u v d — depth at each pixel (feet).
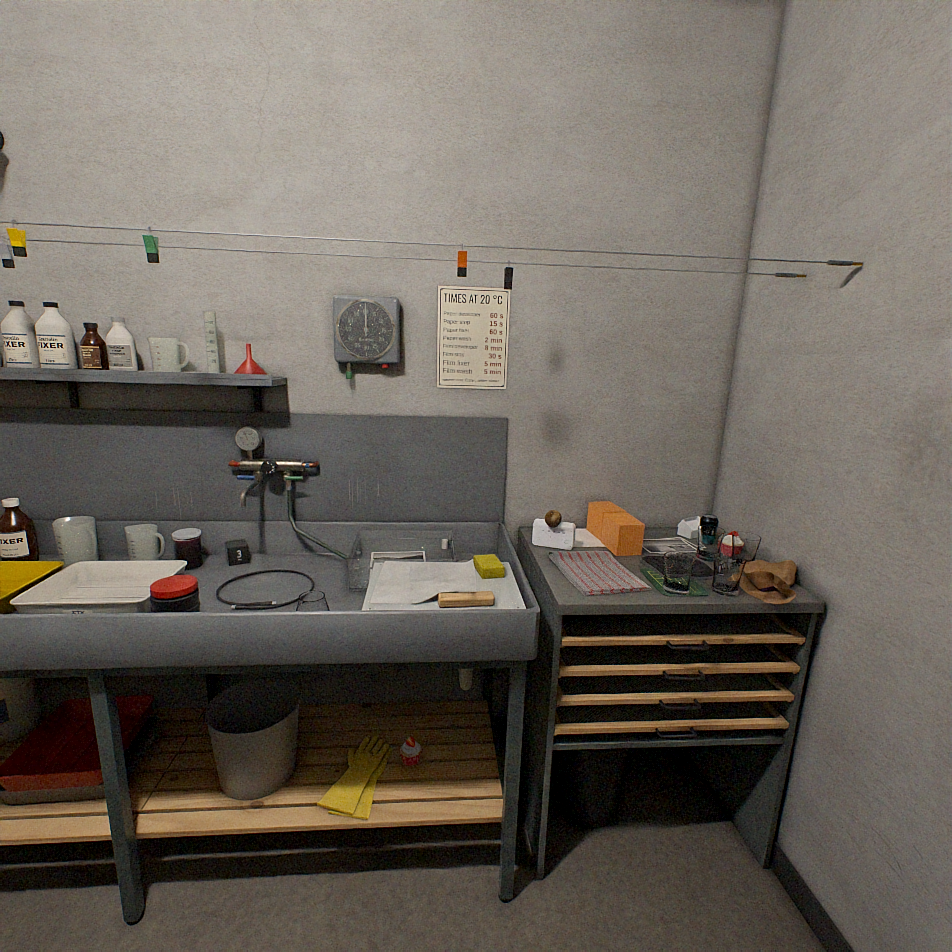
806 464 4.860
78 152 5.063
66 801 4.824
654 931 4.643
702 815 5.840
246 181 5.229
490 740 5.737
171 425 5.681
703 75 5.331
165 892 4.848
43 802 4.808
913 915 3.767
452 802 4.928
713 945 4.549
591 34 5.170
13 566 5.120
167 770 5.232
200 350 5.559
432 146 5.286
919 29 3.801
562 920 4.707
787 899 4.960
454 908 4.779
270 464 5.593
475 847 5.374
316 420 5.789
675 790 6.166
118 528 5.841
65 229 5.204
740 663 4.750
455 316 5.666
